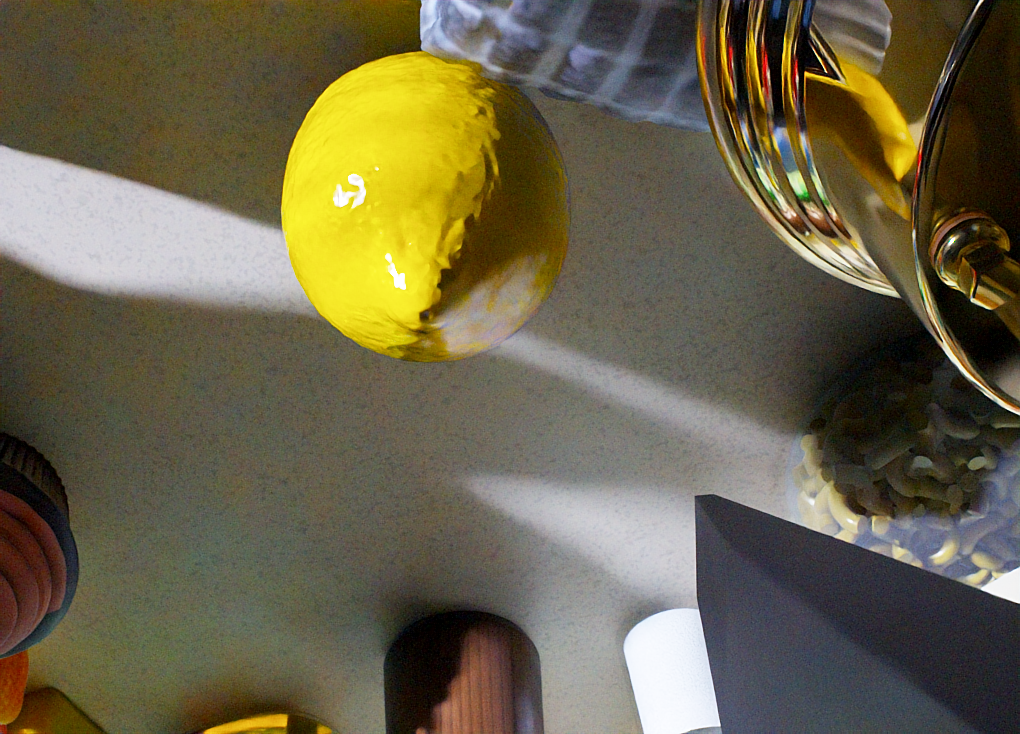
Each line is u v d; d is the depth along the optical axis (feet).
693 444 0.977
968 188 0.305
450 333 0.572
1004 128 0.292
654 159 0.794
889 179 0.326
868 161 0.341
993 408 0.822
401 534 1.032
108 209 0.797
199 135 0.764
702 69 0.438
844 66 0.348
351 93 0.596
